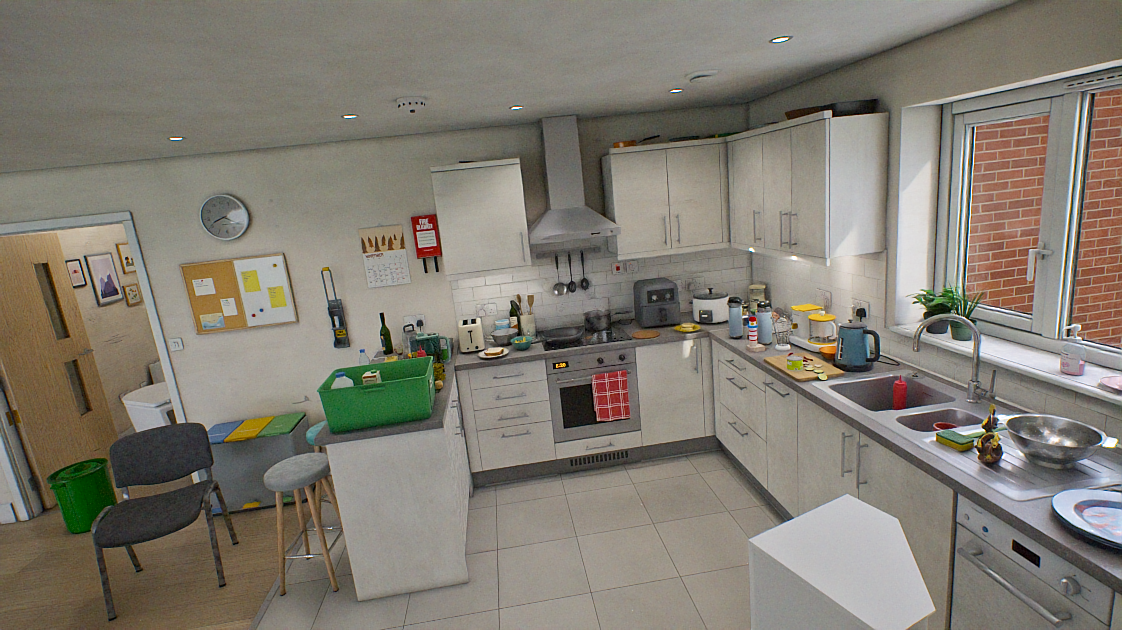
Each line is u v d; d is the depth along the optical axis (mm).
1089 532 1351
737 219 3622
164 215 3630
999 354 2209
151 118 2324
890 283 2731
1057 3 1799
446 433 2668
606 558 2863
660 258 4082
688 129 3923
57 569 3284
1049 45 1841
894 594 1392
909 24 2090
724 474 3545
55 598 3016
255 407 3959
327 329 3907
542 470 3743
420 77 2103
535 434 3613
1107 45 1673
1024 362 2102
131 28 1301
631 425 3682
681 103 3602
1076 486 1590
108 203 3576
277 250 3759
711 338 3548
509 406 3552
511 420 3573
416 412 2600
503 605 2610
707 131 3942
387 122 3095
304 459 2922
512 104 2939
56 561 3368
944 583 1815
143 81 1756
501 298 4001
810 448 2546
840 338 2666
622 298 4110
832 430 2350
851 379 2543
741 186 3506
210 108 2253
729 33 1938
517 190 3554
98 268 4986
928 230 2654
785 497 2854
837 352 2693
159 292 3723
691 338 3585
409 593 2759
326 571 3000
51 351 4221
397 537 2694
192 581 3036
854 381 2525
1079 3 1735
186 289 3722
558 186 3673
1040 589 1480
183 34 1377
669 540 2953
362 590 2729
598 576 2737
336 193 3729
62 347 4330
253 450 3634
